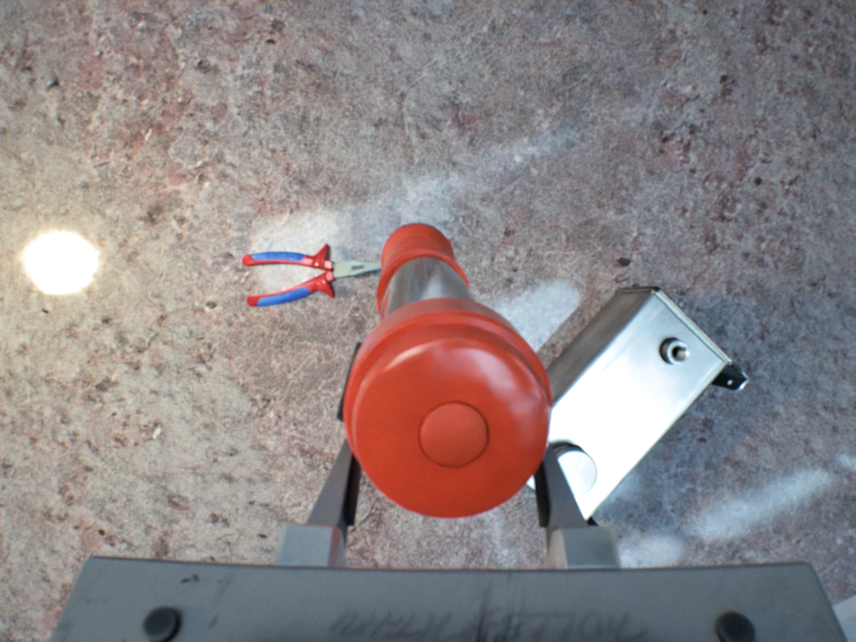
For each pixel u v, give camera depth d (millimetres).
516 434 120
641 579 100
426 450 118
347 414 128
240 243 710
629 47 732
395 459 119
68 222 698
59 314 699
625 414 620
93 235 700
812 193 747
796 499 752
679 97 736
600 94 730
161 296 705
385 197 718
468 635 92
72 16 694
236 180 708
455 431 117
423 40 718
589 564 116
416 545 726
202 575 100
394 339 125
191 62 703
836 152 749
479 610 96
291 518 718
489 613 95
